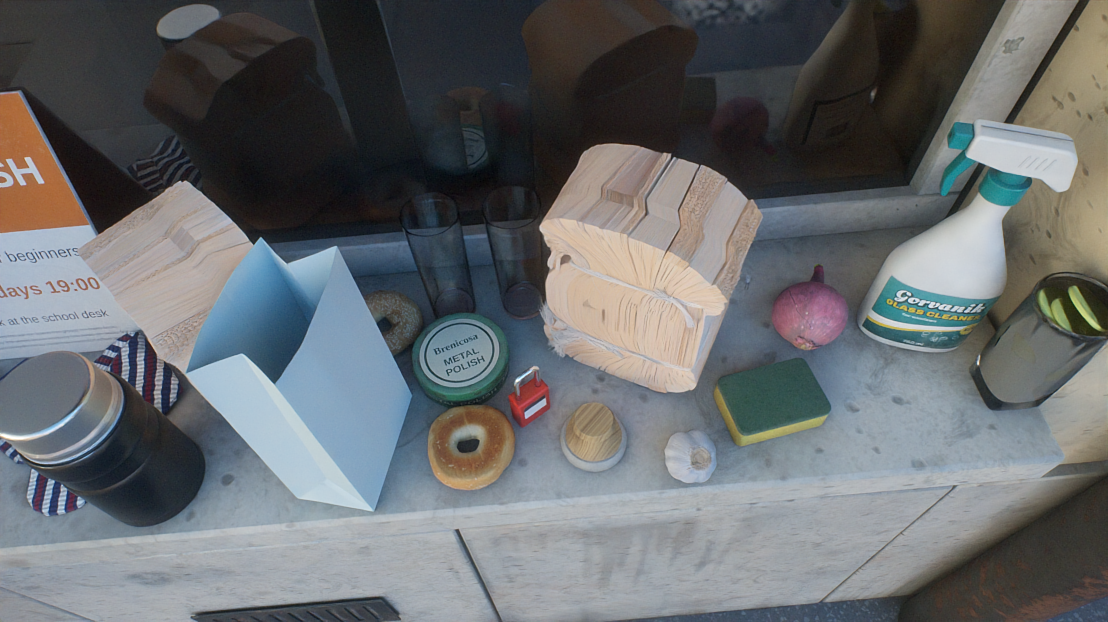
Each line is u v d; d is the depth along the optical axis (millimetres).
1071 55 618
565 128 2191
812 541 995
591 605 1227
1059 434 768
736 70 2312
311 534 678
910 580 1242
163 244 579
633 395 720
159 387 739
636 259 567
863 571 1163
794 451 674
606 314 650
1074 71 616
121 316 763
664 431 694
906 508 901
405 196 2054
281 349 609
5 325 763
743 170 2036
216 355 515
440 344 730
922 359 725
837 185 802
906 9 1360
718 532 929
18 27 1457
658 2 2142
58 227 694
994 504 914
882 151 1501
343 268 546
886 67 1454
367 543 870
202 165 1966
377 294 781
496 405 722
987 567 1029
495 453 660
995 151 537
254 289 554
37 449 535
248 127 1870
